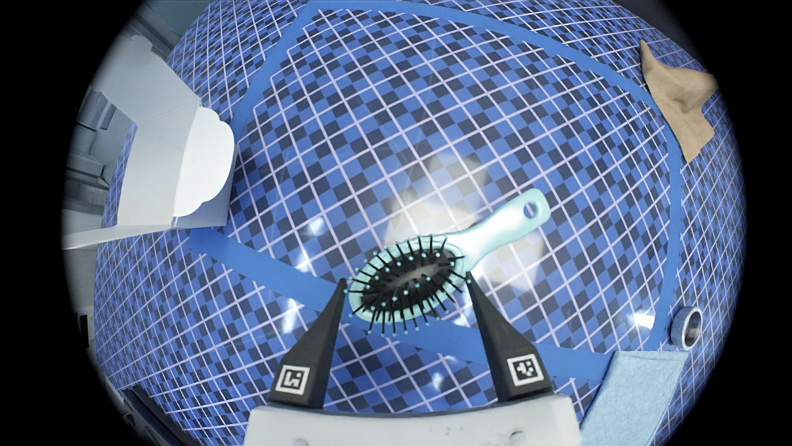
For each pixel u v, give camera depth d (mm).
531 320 201
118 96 117
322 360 104
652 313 186
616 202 209
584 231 208
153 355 222
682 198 199
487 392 194
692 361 163
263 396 207
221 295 226
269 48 270
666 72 190
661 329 181
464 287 211
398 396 200
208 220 196
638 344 183
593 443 162
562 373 190
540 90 232
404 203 224
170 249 240
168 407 208
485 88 236
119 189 270
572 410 63
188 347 220
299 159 239
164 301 231
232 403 207
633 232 202
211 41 294
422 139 232
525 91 232
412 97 239
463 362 201
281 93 254
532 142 224
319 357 103
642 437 150
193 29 316
